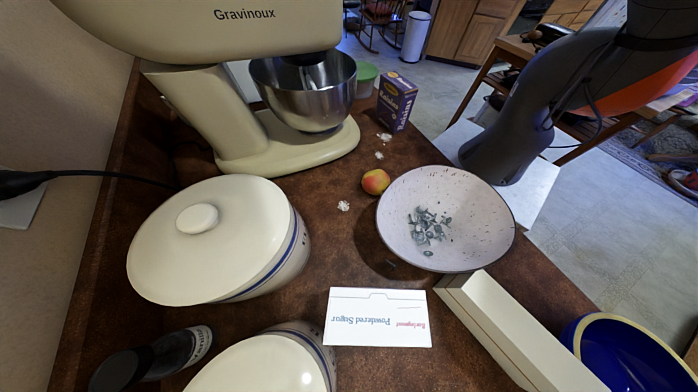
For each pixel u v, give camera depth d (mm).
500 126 562
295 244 239
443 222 359
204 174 413
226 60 262
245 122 350
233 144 372
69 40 336
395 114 486
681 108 1679
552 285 334
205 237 185
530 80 452
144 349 177
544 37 1192
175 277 168
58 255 209
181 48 230
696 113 1627
